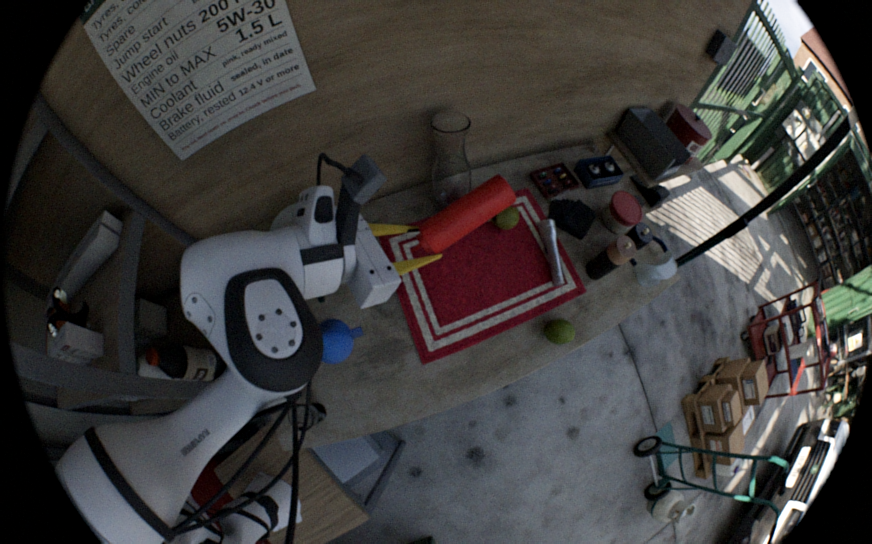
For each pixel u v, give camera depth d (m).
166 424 0.134
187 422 0.158
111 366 0.183
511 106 0.570
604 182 0.717
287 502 0.439
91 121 0.117
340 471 0.962
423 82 0.441
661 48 0.431
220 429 0.183
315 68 0.331
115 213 0.284
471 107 0.540
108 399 0.173
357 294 0.324
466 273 0.634
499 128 0.632
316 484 0.504
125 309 0.238
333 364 0.558
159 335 0.537
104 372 0.149
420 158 0.641
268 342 0.178
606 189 0.739
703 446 0.964
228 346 0.166
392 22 0.306
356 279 0.320
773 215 1.910
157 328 0.517
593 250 0.661
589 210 0.684
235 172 0.429
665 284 0.623
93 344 0.167
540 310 0.600
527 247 0.659
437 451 1.220
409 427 1.271
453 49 0.389
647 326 1.447
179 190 0.374
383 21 0.300
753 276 1.558
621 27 0.374
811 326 1.137
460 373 0.555
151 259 0.459
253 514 0.317
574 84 0.542
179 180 0.356
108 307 0.219
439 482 1.149
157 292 0.574
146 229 0.381
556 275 0.602
